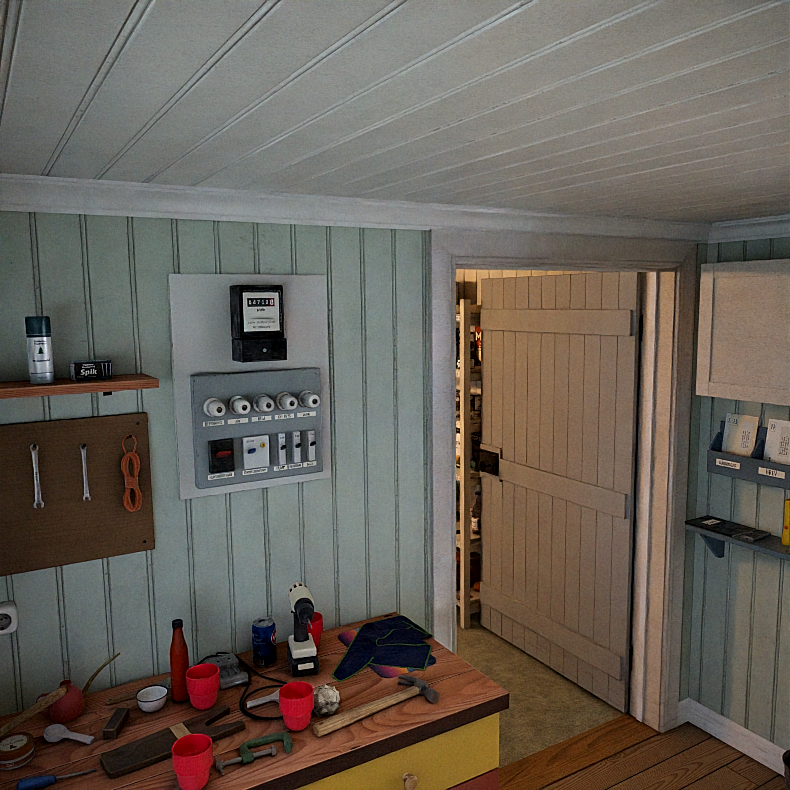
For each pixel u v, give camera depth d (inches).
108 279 69.22
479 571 168.38
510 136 50.15
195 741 58.45
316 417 79.82
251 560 79.75
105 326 69.51
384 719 66.22
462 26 29.87
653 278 113.38
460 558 157.67
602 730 120.41
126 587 73.10
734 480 112.79
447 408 90.57
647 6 28.24
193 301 72.93
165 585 75.12
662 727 119.73
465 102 41.33
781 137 51.63
